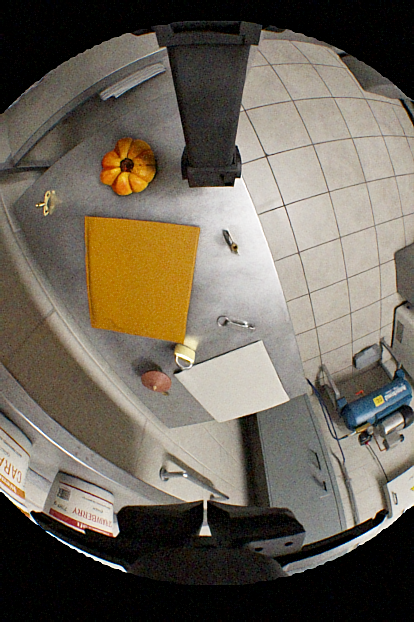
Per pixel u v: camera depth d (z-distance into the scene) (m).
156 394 0.646
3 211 0.348
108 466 0.175
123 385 0.638
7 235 0.361
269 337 0.547
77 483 0.169
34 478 0.216
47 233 0.413
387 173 1.032
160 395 0.648
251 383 0.620
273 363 0.589
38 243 0.422
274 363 0.589
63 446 0.140
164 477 0.582
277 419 1.432
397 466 0.938
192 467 0.779
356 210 1.177
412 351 1.317
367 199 1.136
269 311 0.513
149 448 0.608
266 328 0.535
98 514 0.148
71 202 0.387
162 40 0.053
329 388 1.906
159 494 0.216
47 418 0.140
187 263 0.447
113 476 0.172
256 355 0.569
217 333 0.539
